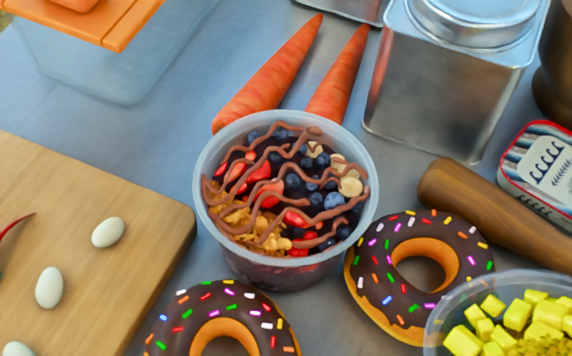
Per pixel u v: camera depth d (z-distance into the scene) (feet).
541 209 1.559
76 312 1.314
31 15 1.511
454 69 1.428
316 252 1.285
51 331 1.289
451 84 1.466
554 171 1.591
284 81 1.703
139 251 1.402
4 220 1.430
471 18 1.356
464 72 1.424
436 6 1.373
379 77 1.546
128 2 1.550
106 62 1.804
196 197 1.254
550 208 1.534
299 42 1.793
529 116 1.773
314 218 1.250
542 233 1.430
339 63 1.753
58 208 1.455
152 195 1.489
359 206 1.296
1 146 1.547
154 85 1.764
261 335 1.243
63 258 1.383
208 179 1.339
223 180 1.352
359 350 1.356
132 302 1.333
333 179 1.317
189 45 1.863
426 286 1.452
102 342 1.281
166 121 1.691
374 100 1.614
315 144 1.375
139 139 1.651
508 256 1.510
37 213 1.445
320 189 1.311
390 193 1.596
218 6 1.969
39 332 1.286
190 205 1.543
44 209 1.452
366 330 1.382
